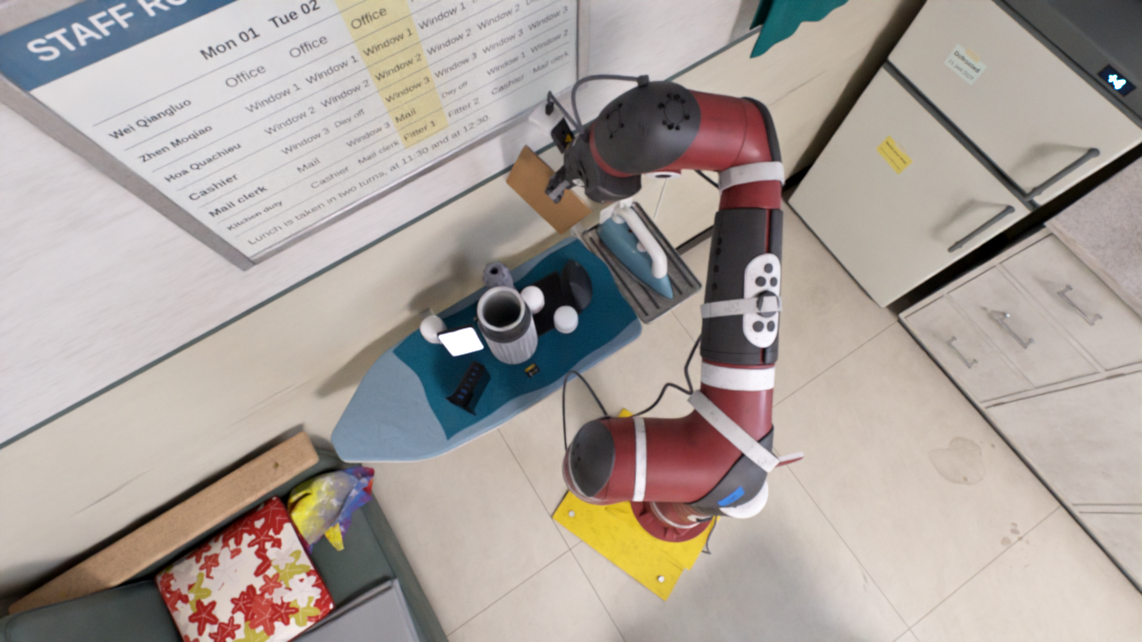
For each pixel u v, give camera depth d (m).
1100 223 1.395
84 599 1.319
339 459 1.730
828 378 2.151
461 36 0.762
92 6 0.508
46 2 0.484
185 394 1.119
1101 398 1.592
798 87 1.592
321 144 0.779
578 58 0.928
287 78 0.669
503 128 0.965
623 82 1.084
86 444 1.072
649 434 0.695
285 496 1.631
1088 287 1.455
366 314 1.262
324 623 1.496
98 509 1.311
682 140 0.604
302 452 1.495
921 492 2.022
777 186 0.663
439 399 1.304
